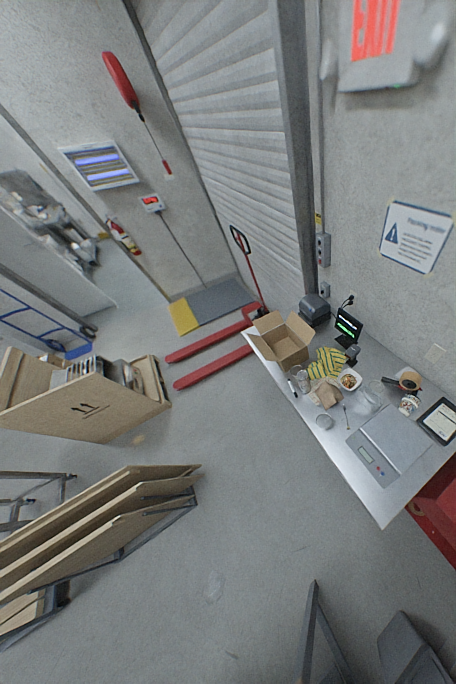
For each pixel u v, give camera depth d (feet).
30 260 8.088
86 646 3.806
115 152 6.469
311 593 3.647
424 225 2.176
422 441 2.516
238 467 5.508
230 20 2.692
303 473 5.312
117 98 5.882
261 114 3.180
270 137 3.256
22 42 4.728
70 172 6.252
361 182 2.504
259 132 3.432
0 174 11.807
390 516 2.375
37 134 5.557
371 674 3.414
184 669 3.573
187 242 9.215
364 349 3.939
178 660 3.636
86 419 5.246
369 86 1.797
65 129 5.741
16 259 7.872
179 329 9.134
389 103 1.857
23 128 5.394
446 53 1.439
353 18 1.638
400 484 2.560
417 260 2.456
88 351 8.678
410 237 2.373
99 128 6.037
